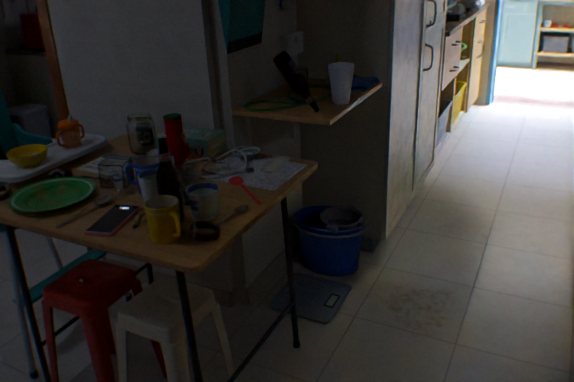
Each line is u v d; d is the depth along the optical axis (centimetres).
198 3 179.6
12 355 203.6
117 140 204.9
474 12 397.5
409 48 248.2
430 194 321.1
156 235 128.9
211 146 179.9
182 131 160.0
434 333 206.7
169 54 192.8
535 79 573.5
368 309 221.7
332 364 193.4
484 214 295.0
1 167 173.7
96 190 161.6
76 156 180.9
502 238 270.5
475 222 286.9
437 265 250.1
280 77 225.4
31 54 415.3
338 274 244.0
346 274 244.6
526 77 583.4
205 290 161.3
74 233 136.9
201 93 192.7
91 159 186.6
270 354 199.4
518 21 603.9
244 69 198.6
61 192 160.3
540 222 284.1
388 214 254.3
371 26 222.0
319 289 231.3
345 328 211.3
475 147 391.5
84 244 134.4
